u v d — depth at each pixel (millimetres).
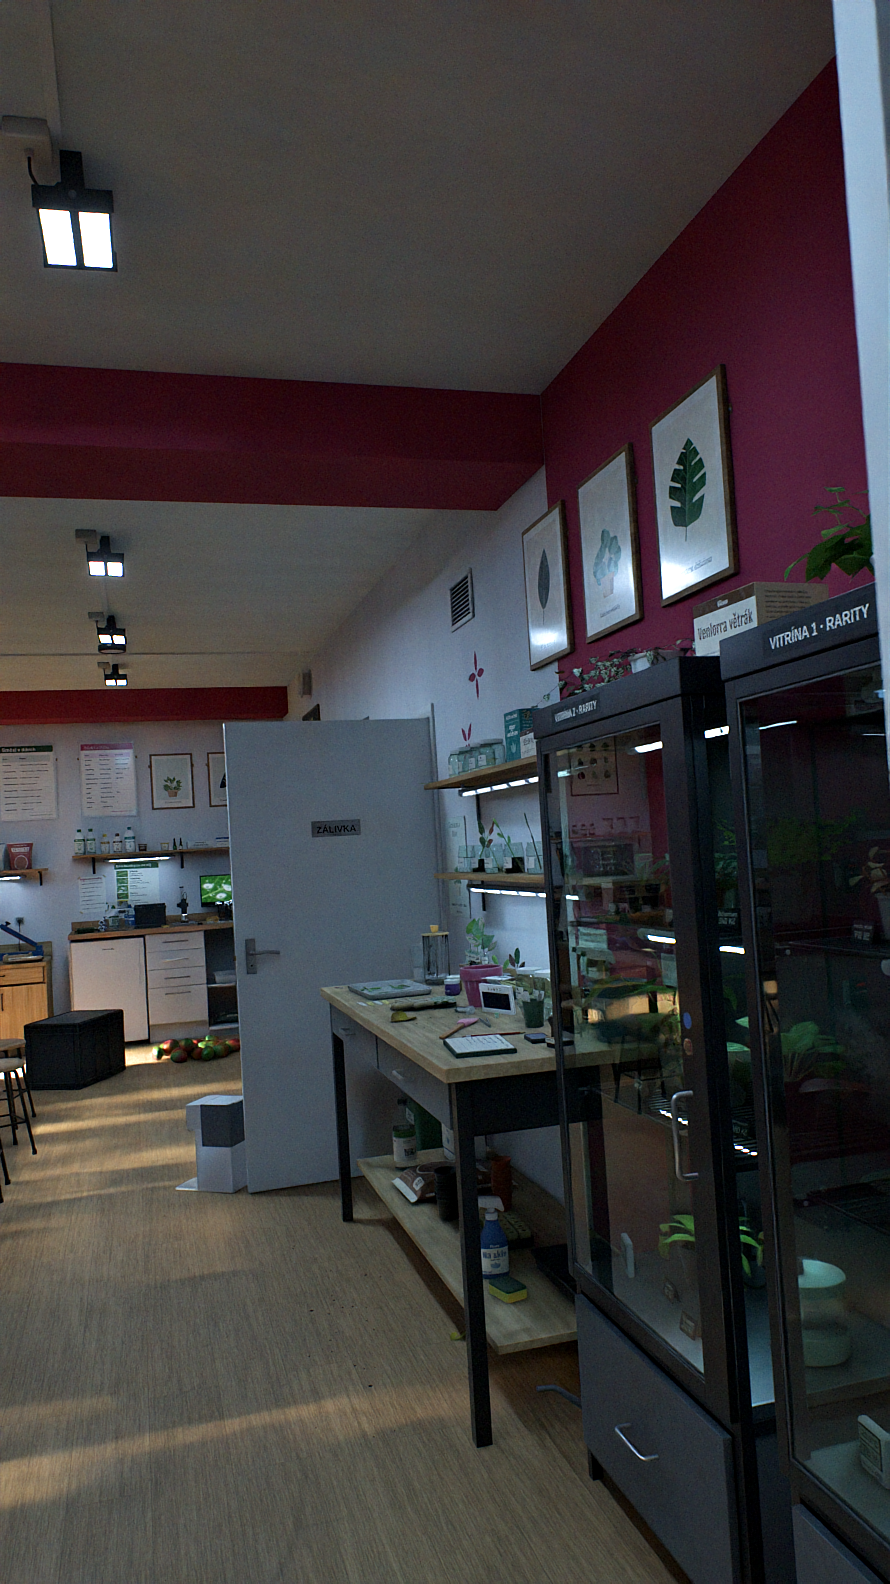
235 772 4744
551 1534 2271
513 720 3539
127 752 9324
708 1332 1870
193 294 2807
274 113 2142
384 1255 3882
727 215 2454
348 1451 2630
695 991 1856
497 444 3516
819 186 2137
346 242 2610
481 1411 2617
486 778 3930
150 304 2844
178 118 2140
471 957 4219
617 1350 2240
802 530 2241
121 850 9162
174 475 3455
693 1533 1957
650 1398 2101
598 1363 2340
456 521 4508
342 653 6968
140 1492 2512
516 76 2080
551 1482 2454
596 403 3159
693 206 2547
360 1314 3401
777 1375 1669
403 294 2871
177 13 1876
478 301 2931
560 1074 2474
